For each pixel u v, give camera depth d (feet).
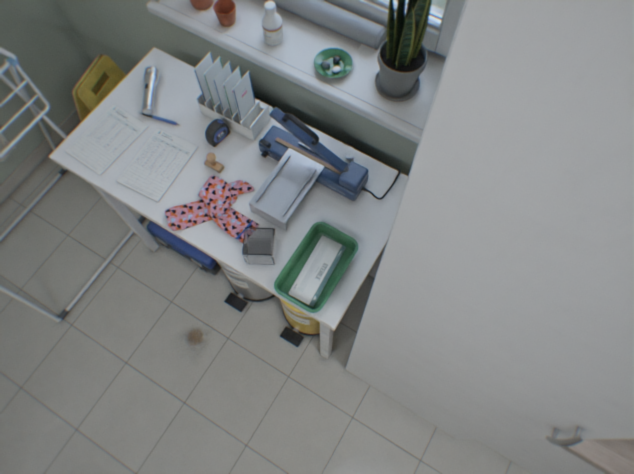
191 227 4.501
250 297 6.738
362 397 6.404
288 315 6.166
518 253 1.708
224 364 6.562
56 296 6.921
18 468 6.037
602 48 0.935
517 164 1.338
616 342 1.838
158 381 6.468
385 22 4.981
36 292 6.942
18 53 6.550
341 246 4.405
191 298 6.922
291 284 4.282
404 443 6.184
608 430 2.690
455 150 1.437
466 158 1.439
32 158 7.596
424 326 2.984
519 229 1.586
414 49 4.334
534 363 2.480
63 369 6.520
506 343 2.467
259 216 4.549
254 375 6.507
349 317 6.827
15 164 7.400
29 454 6.102
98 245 7.235
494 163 1.388
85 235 7.298
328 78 4.889
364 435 6.219
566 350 2.141
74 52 7.351
